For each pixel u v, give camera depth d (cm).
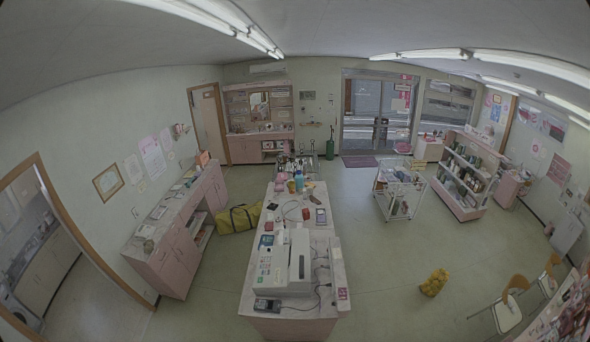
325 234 148.9
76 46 32.0
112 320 111.7
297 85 400.6
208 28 91.1
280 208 180.2
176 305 159.0
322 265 122.9
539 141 178.4
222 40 134.7
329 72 382.5
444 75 353.7
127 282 120.4
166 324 134.4
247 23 91.0
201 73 287.8
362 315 153.8
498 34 40.3
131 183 150.9
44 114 46.4
